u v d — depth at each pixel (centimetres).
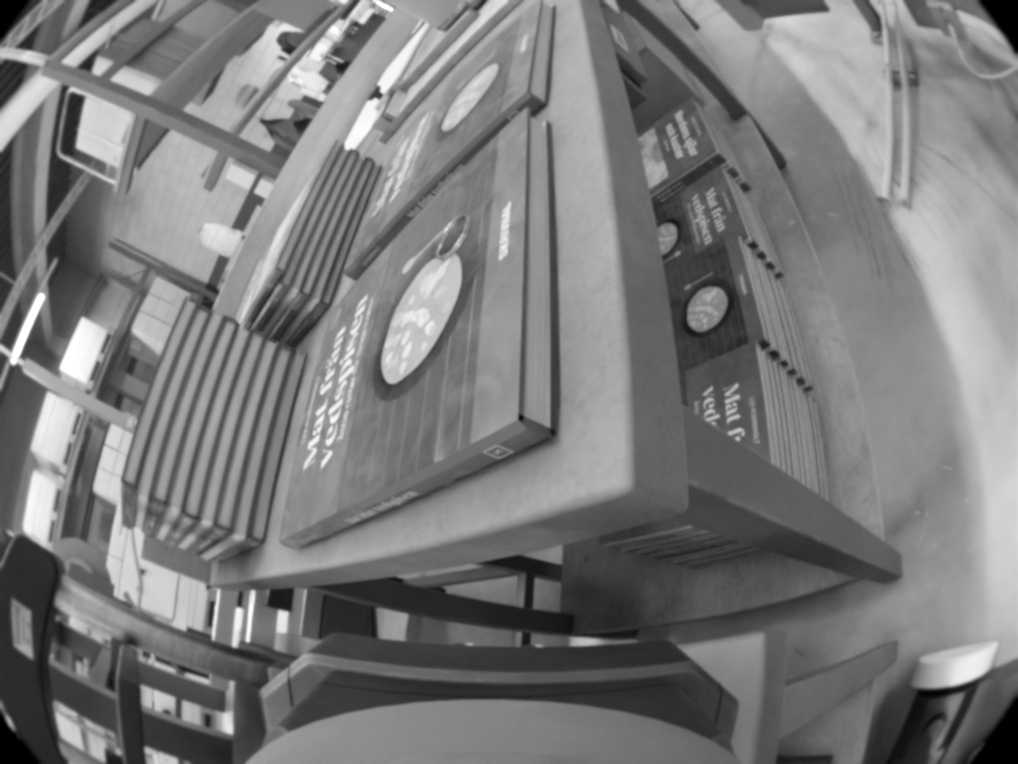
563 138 28.9
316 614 87.6
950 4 23.4
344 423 33.1
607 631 96.6
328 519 29.9
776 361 68.2
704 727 7.3
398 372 29.0
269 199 98.7
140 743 23.3
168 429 43.5
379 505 26.5
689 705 8.5
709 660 22.2
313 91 541.4
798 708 28.8
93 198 659.5
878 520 60.5
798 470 62.6
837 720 47.8
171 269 831.6
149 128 110.0
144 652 220.0
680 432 19.1
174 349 47.1
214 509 44.3
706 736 6.9
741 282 76.2
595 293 21.1
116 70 85.2
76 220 697.7
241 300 87.7
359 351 36.1
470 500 22.4
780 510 32.8
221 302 84.8
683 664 10.7
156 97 98.8
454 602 85.8
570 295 22.4
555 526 19.6
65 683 42.1
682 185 108.0
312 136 112.2
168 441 43.4
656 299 21.7
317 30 145.4
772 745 18.3
